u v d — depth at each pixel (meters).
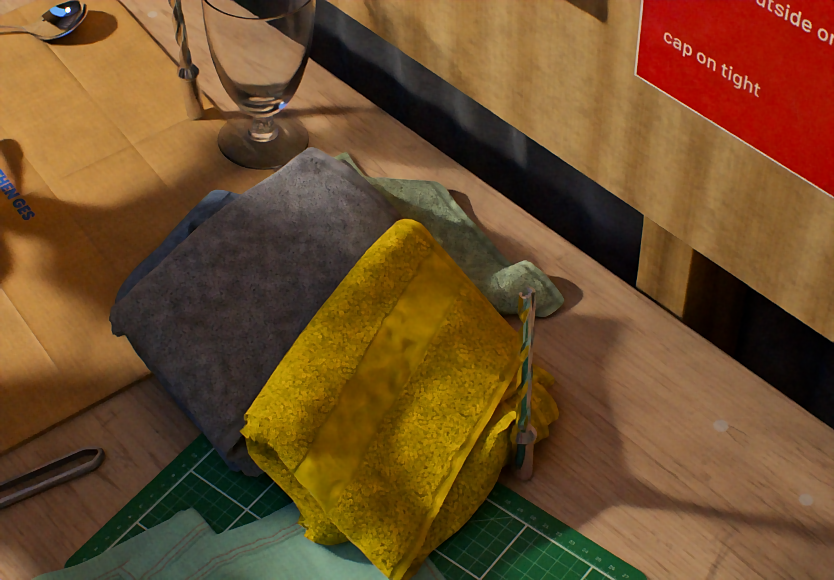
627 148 1.055
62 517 1.021
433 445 0.989
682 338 1.101
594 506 1.013
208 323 1.024
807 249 0.973
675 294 1.111
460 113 1.366
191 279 1.032
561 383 1.079
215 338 1.020
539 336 1.107
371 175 1.217
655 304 1.123
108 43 1.324
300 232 1.067
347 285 1.023
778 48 0.889
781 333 1.203
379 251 1.042
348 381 0.987
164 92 1.281
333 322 1.004
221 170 1.220
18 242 1.177
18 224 1.189
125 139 1.246
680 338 1.101
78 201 1.203
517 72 1.103
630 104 1.026
